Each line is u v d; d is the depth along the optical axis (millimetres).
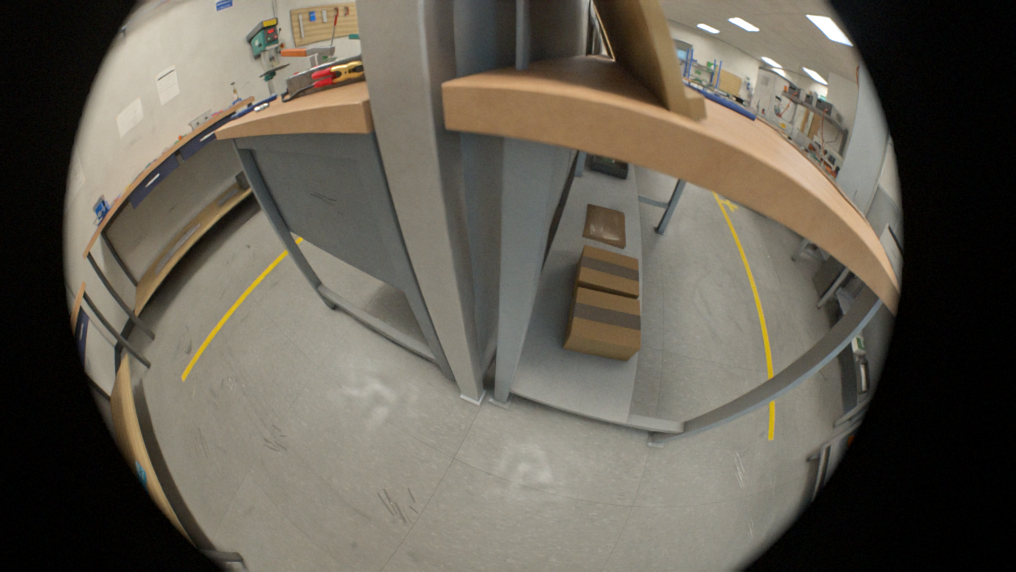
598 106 112
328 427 621
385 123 177
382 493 479
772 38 1417
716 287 976
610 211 1104
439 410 708
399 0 107
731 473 328
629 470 497
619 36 255
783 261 1025
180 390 488
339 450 566
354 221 446
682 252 1175
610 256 783
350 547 295
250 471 389
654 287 1024
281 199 583
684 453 479
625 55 275
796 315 700
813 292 751
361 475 515
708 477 367
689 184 1745
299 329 900
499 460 584
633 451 543
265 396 649
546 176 185
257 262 1193
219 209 1297
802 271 915
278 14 1276
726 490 282
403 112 164
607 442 587
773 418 392
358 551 290
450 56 152
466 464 575
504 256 263
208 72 954
